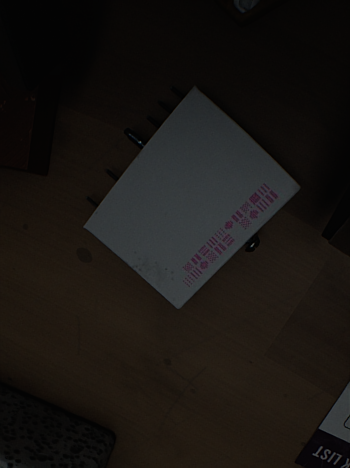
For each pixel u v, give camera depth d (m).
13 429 0.150
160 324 0.138
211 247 0.109
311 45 0.083
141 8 0.087
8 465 0.138
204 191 0.101
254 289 0.123
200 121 0.092
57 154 0.115
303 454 0.149
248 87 0.093
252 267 0.120
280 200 0.097
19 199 0.126
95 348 0.149
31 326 0.151
